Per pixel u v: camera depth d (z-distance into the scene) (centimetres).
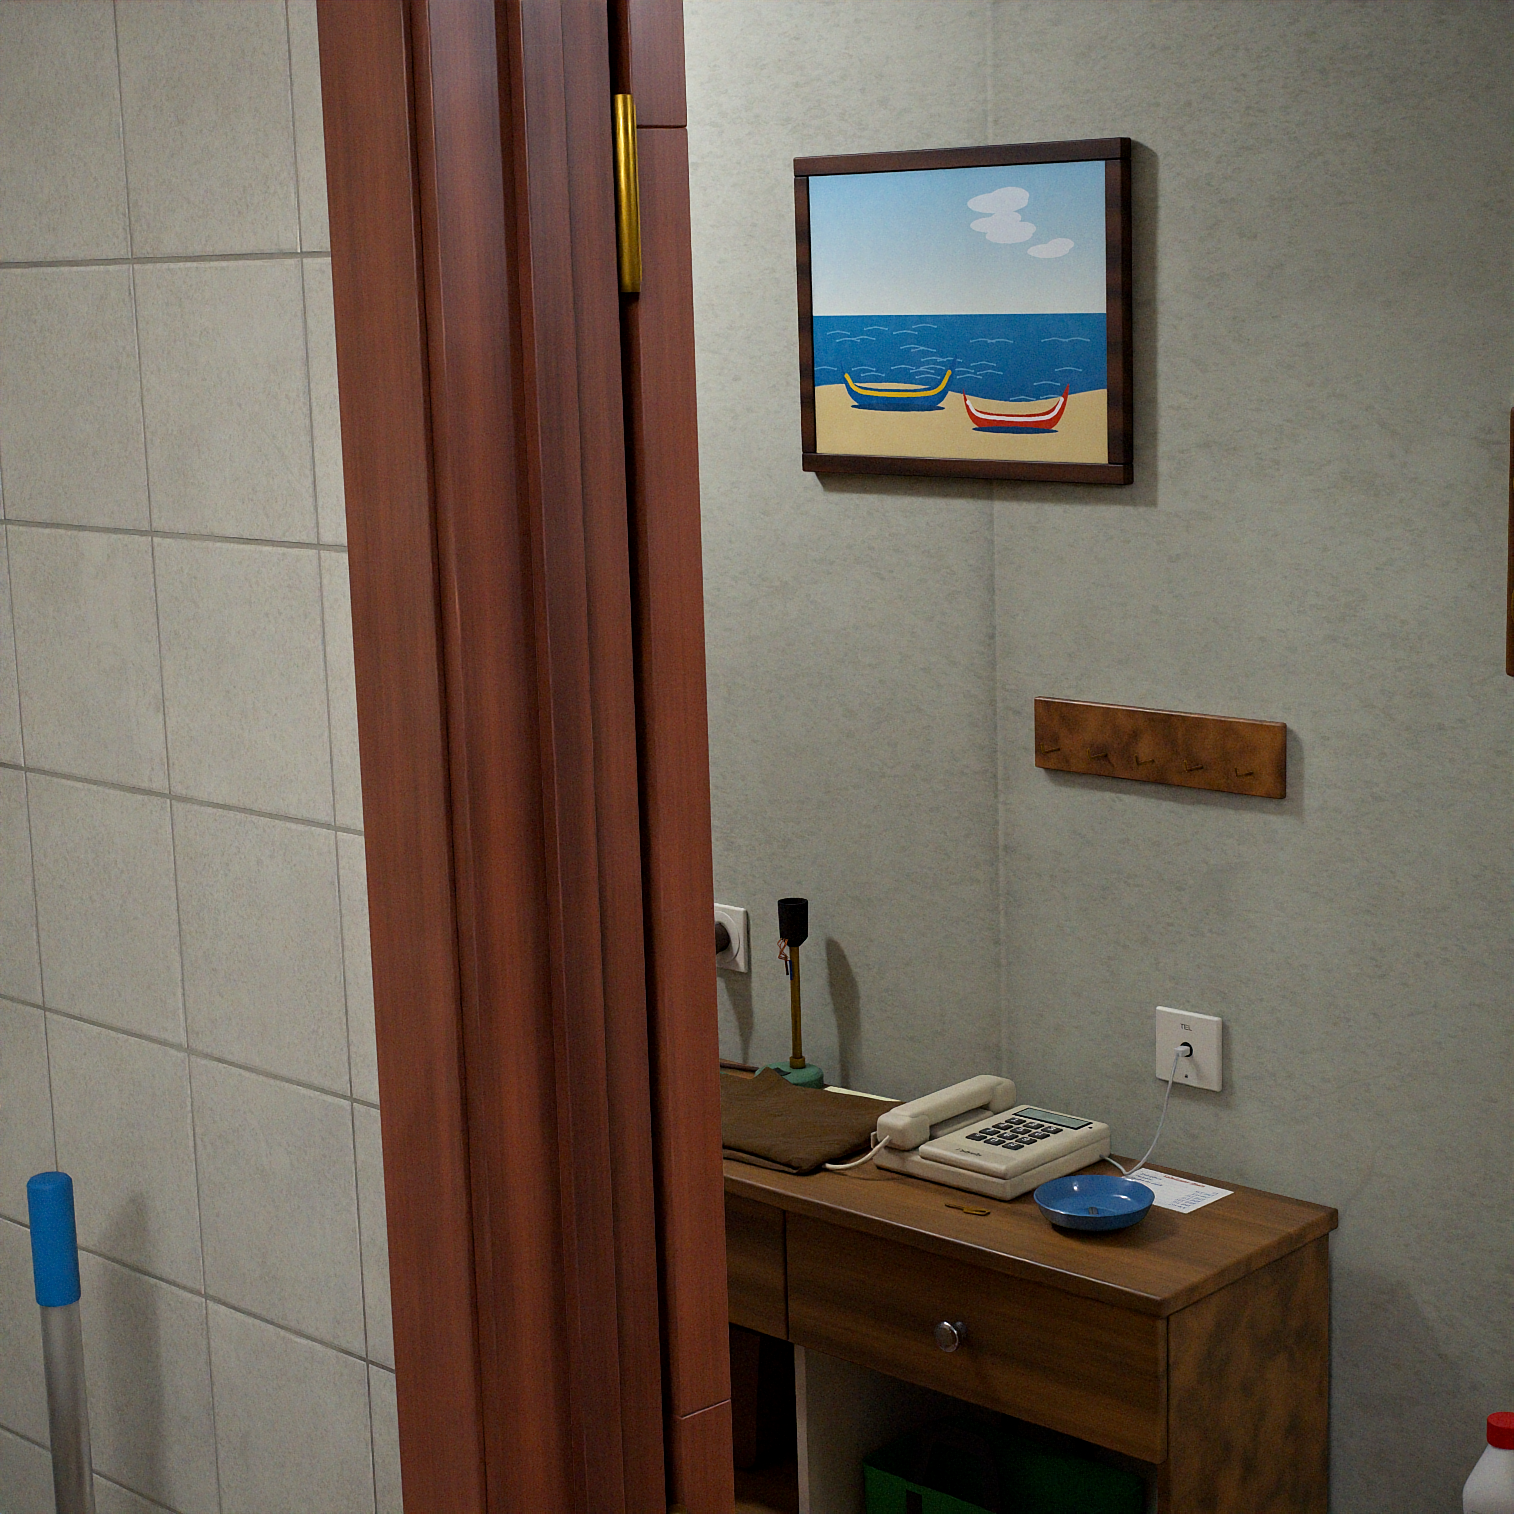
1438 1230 279.7
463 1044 140.8
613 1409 148.3
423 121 132.1
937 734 315.5
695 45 324.9
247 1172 156.0
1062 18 288.6
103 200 151.2
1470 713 268.3
